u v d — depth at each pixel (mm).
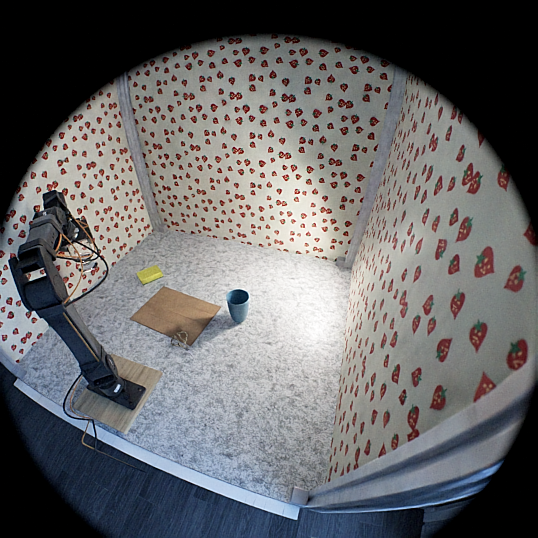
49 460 1279
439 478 130
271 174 1005
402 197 518
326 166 919
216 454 626
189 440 647
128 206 1147
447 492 145
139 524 1127
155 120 952
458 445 135
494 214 187
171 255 1218
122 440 637
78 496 1170
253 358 830
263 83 766
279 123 853
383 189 771
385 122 722
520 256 148
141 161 1100
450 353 222
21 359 779
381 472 220
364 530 1146
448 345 229
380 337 467
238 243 1305
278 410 713
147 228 1324
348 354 746
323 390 759
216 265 1171
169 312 954
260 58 704
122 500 1201
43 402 686
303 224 1129
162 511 1187
